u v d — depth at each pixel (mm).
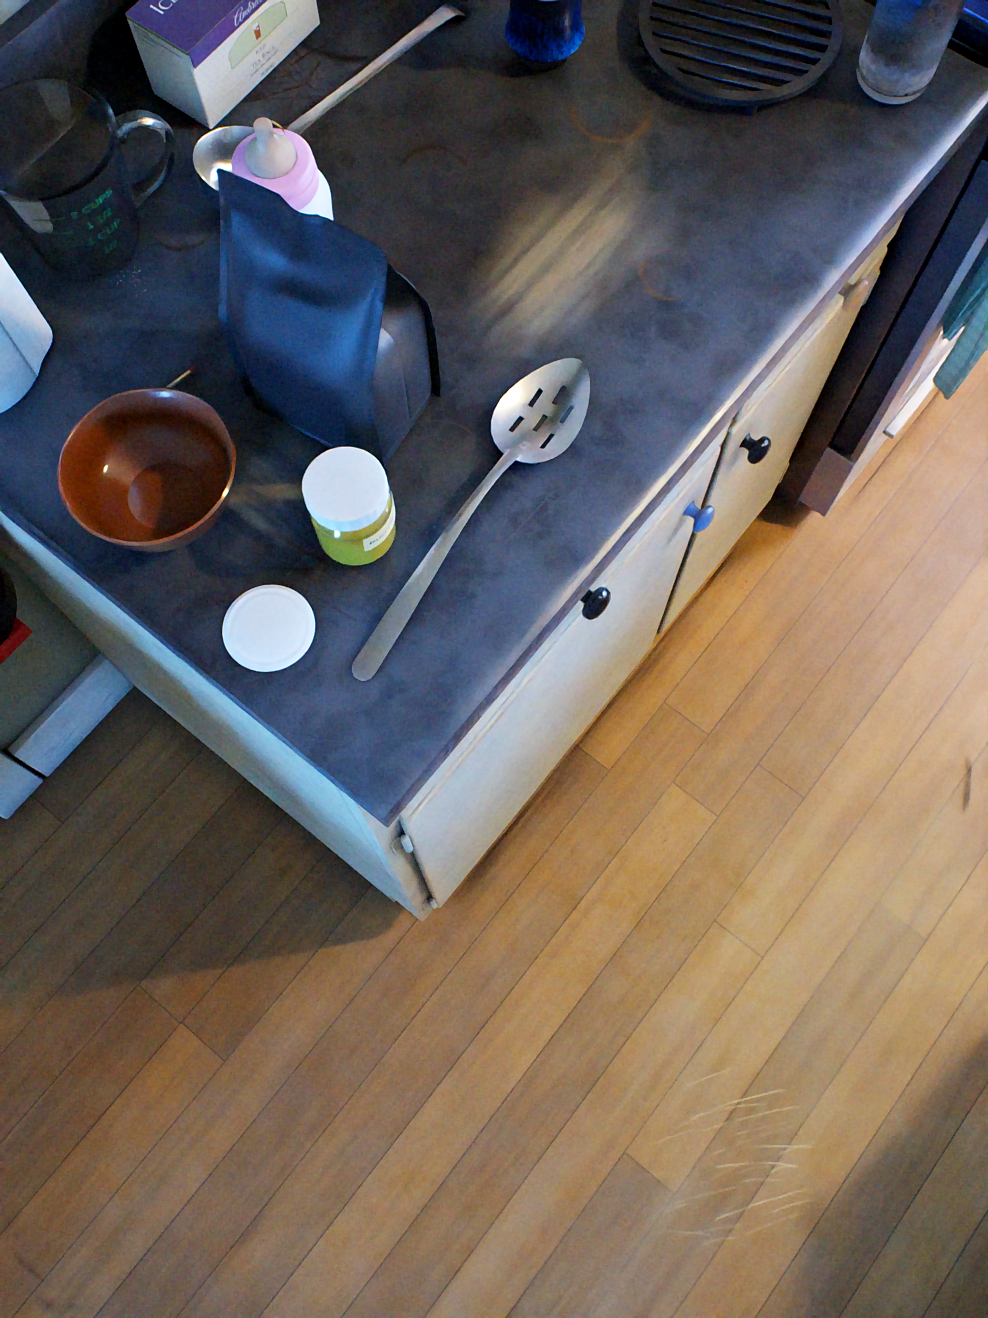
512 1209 1562
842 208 990
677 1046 1627
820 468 1724
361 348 773
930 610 1833
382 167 1010
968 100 1024
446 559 890
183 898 1701
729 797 1740
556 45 1007
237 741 1222
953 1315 1515
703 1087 1609
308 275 763
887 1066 1615
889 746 1762
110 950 1679
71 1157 1590
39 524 903
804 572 1856
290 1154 1588
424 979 1660
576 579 882
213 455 901
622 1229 1553
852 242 977
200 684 971
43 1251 1553
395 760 838
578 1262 1540
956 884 1694
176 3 963
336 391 805
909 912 1682
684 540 1332
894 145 1011
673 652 1815
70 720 1709
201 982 1663
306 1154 1587
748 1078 1612
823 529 1880
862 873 1701
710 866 1707
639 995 1649
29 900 1703
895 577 1851
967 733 1767
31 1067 1628
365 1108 1605
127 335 958
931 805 1732
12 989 1663
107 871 1716
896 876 1699
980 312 1281
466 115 1028
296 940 1680
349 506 816
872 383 1504
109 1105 1611
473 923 1685
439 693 855
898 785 1743
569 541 893
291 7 1019
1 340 885
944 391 1371
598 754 1764
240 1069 1624
